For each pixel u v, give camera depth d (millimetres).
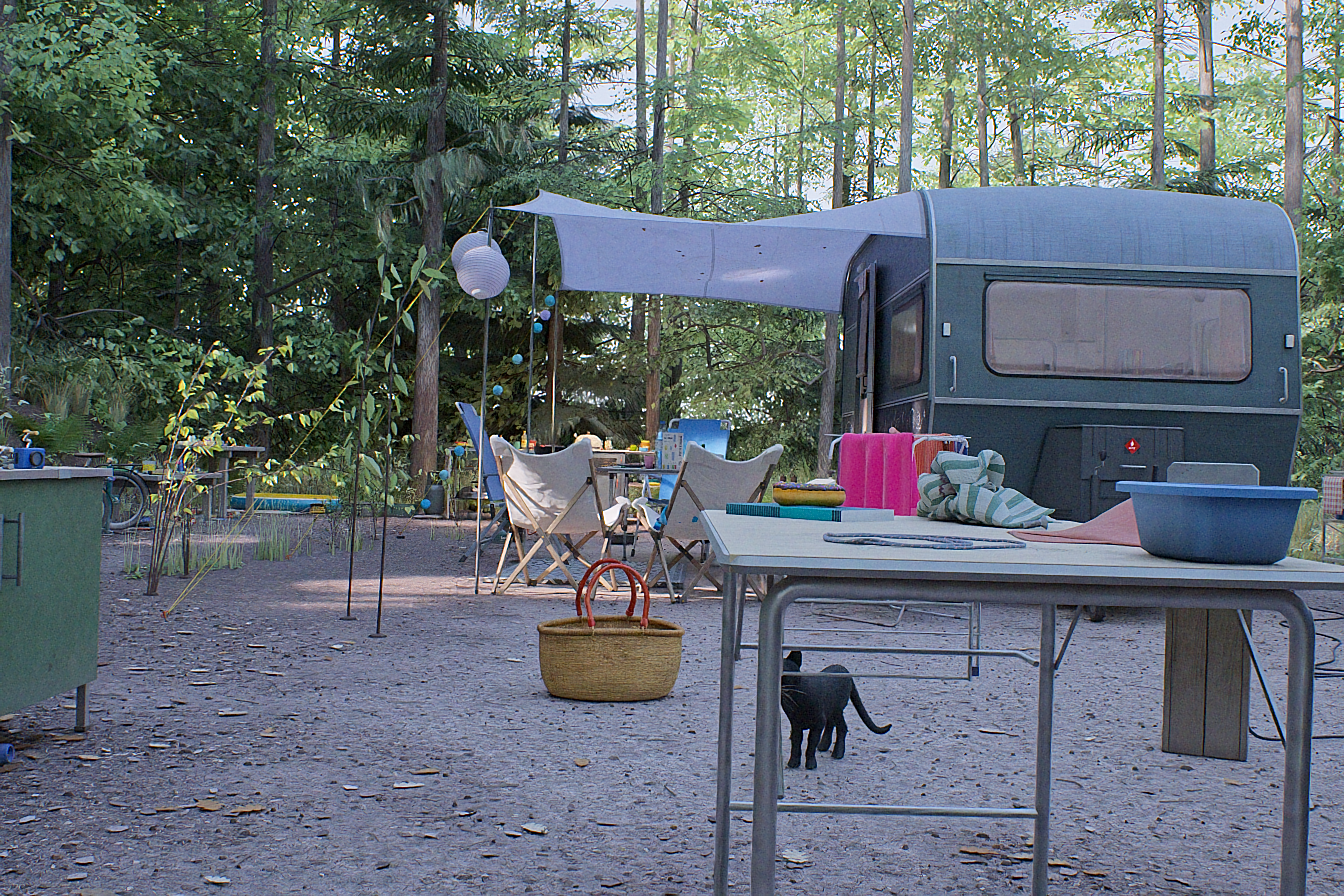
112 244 15345
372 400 5894
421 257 5641
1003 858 2543
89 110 13718
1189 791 3102
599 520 6987
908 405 7716
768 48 21455
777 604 1133
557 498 6897
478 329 19379
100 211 15108
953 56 19145
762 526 1544
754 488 7012
